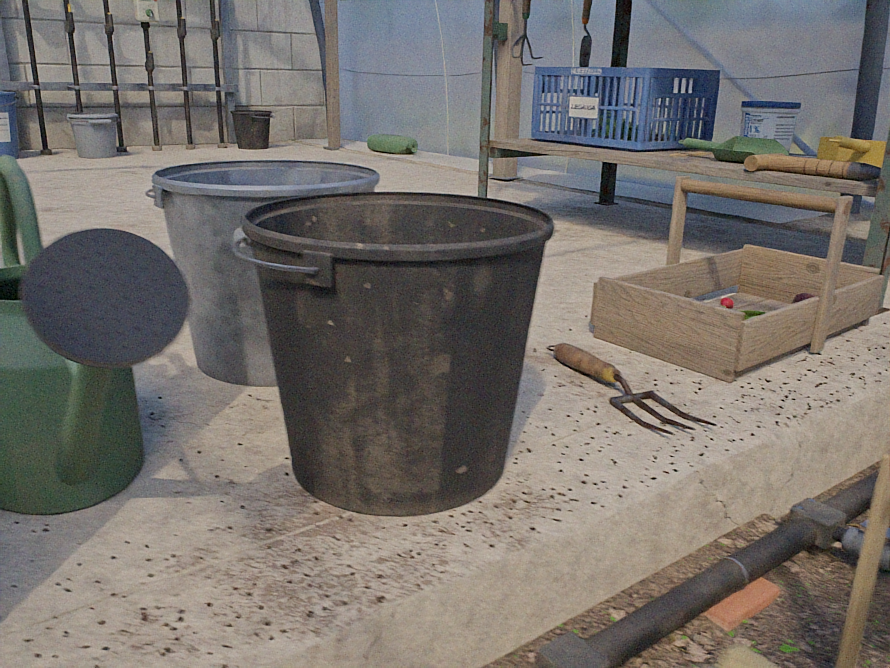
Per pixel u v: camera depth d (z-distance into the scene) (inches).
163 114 161.93
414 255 23.74
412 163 140.79
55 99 149.20
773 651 27.91
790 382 41.98
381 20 157.72
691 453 33.74
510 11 111.74
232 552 26.09
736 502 34.95
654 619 26.91
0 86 139.88
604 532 29.23
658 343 44.63
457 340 25.68
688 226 85.97
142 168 124.99
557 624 28.97
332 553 26.12
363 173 43.83
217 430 34.79
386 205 34.41
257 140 157.95
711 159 70.31
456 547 26.58
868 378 42.79
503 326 26.70
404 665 24.78
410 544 26.69
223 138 159.72
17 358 26.24
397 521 28.09
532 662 27.16
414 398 26.16
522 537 27.34
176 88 156.90
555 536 27.63
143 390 38.92
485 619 26.45
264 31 170.12
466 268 24.65
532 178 119.59
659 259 69.86
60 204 90.76
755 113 72.34
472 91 142.09
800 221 88.41
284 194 35.39
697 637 28.19
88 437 23.97
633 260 69.24
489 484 29.91
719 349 41.62
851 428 40.89
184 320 17.77
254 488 30.03
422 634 24.86
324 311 25.25
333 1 152.86
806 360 45.28
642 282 50.31
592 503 29.41
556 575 28.06
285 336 26.95
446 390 26.37
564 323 51.05
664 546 32.17
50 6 144.57
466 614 25.71
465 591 25.32
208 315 38.66
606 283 46.73
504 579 26.39
